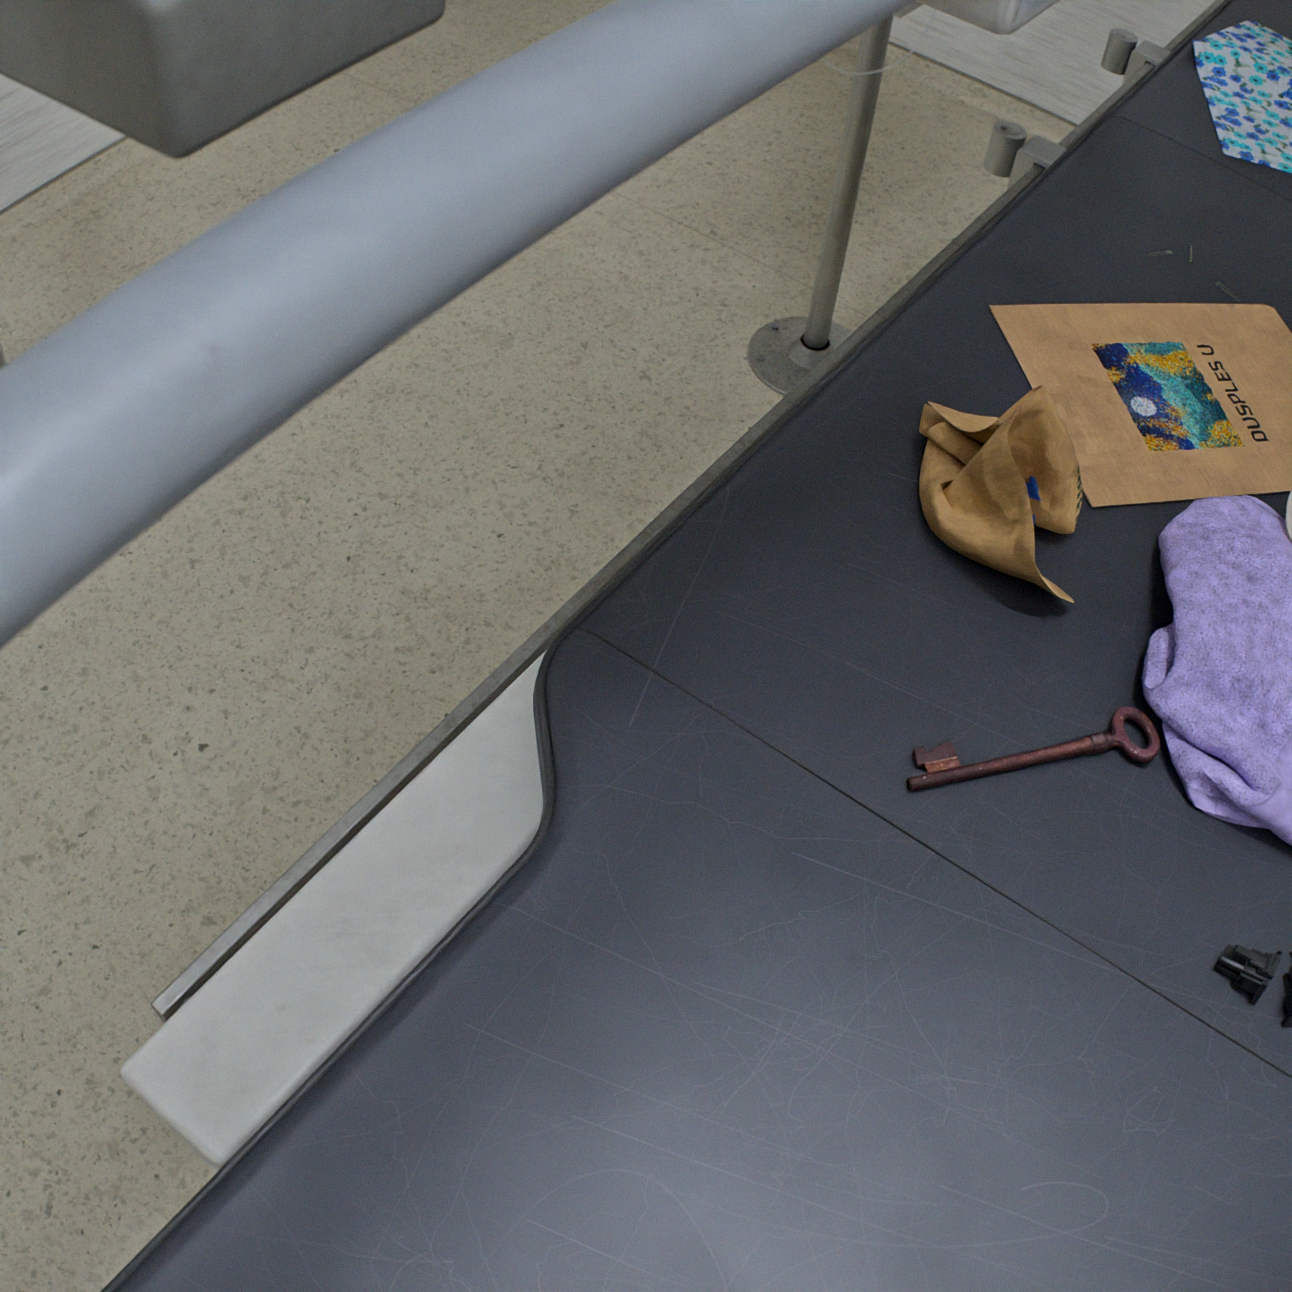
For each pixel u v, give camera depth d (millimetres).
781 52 372
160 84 288
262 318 270
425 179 298
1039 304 911
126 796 1612
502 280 2246
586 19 352
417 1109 556
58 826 1577
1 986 1442
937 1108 568
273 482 1940
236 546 1863
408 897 679
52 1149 1331
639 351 2154
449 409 2049
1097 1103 571
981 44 2634
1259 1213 537
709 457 2020
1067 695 710
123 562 1834
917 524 777
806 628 726
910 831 655
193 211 2337
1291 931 628
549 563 1878
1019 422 725
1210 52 1181
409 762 752
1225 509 774
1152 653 703
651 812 653
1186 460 827
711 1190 542
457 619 1810
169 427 257
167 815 1601
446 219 298
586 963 603
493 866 693
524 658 800
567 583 1859
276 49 309
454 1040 577
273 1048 623
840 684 705
